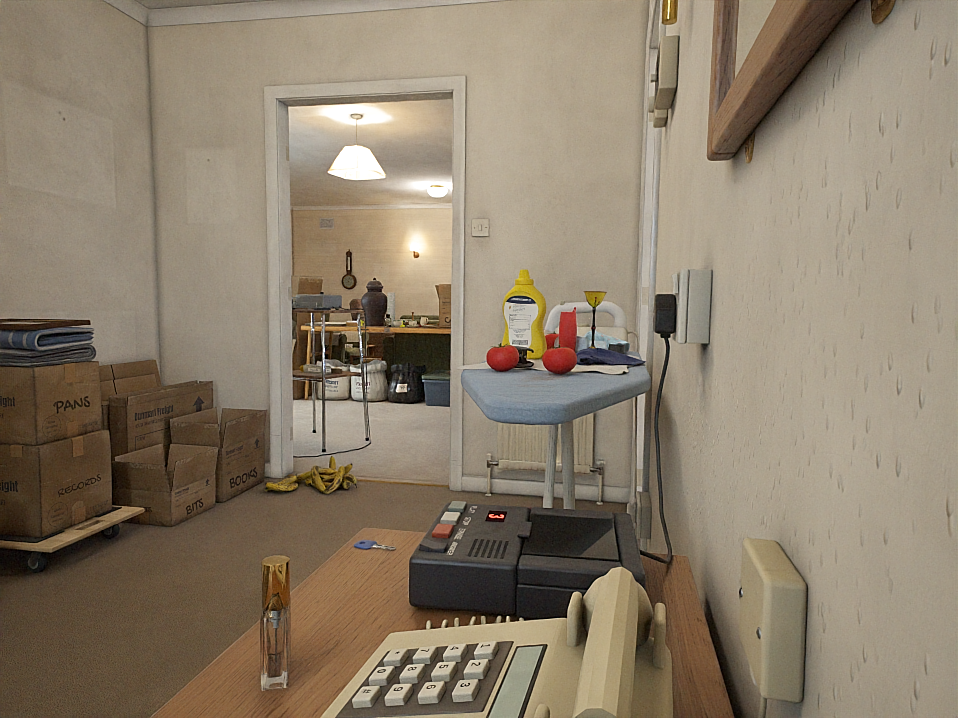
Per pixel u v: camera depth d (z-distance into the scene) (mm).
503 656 426
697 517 801
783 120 438
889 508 254
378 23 3313
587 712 294
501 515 704
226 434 3158
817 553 339
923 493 228
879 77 279
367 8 3311
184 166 3595
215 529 2807
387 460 4047
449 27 3243
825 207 343
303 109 5228
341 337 6985
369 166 5234
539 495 3321
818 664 335
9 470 2366
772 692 359
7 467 2366
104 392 3244
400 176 7919
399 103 5026
